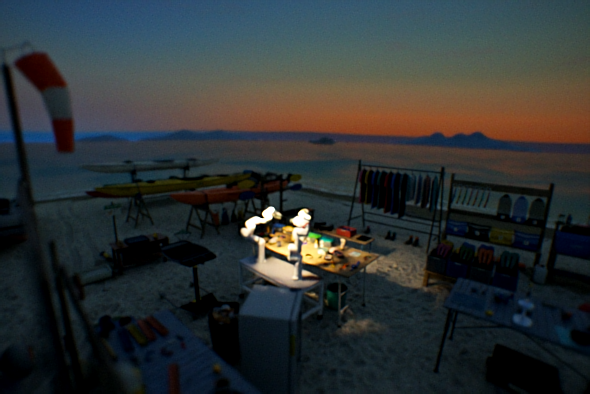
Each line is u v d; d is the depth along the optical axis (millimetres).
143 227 6715
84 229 6332
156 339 1854
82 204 8832
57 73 1606
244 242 5994
